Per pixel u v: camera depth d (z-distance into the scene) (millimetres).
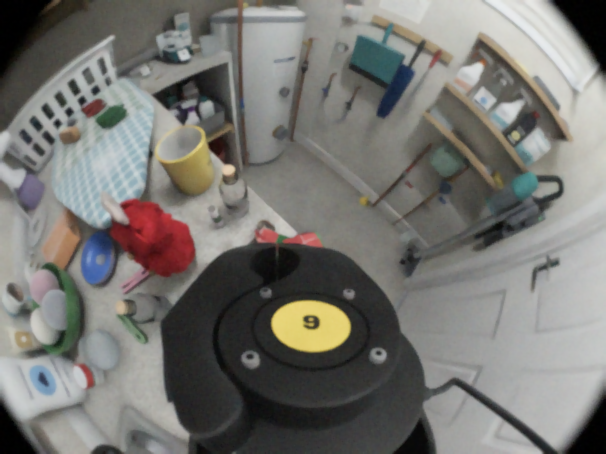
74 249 207
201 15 479
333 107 1094
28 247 157
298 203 1358
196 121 779
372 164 1226
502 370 273
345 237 1325
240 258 78
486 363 351
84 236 230
